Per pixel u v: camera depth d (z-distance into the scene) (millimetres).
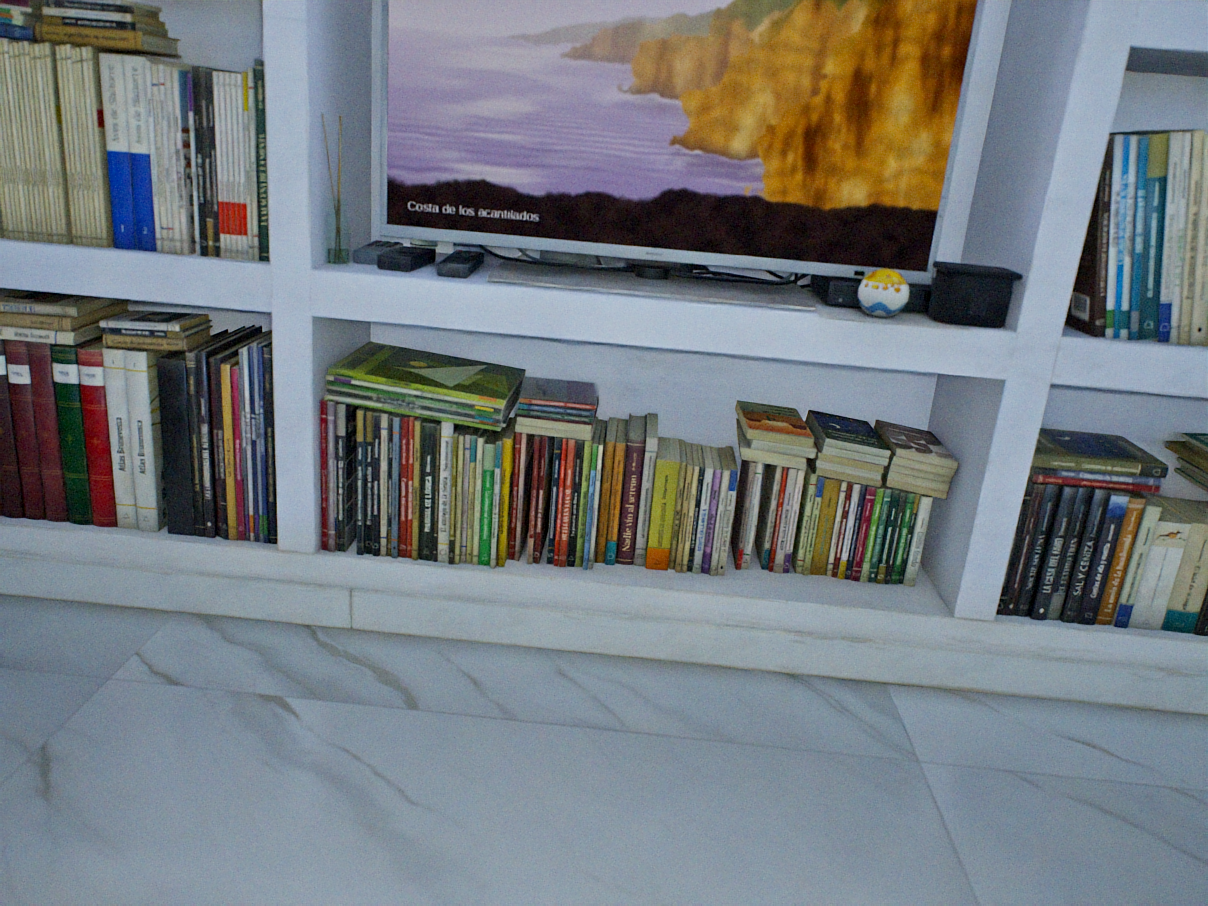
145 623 1569
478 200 1484
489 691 1463
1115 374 1412
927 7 1365
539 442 1538
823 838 1210
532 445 1662
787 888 1123
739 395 1781
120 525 1611
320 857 1110
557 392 1589
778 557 1644
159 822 1142
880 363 1426
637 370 1777
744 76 1407
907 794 1308
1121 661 1556
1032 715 1523
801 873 1149
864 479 1596
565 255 1657
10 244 1443
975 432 1529
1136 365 1406
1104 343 1398
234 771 1240
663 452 1604
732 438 1808
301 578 1592
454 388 1505
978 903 1125
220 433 1543
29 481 1593
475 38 1411
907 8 1367
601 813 1221
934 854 1199
